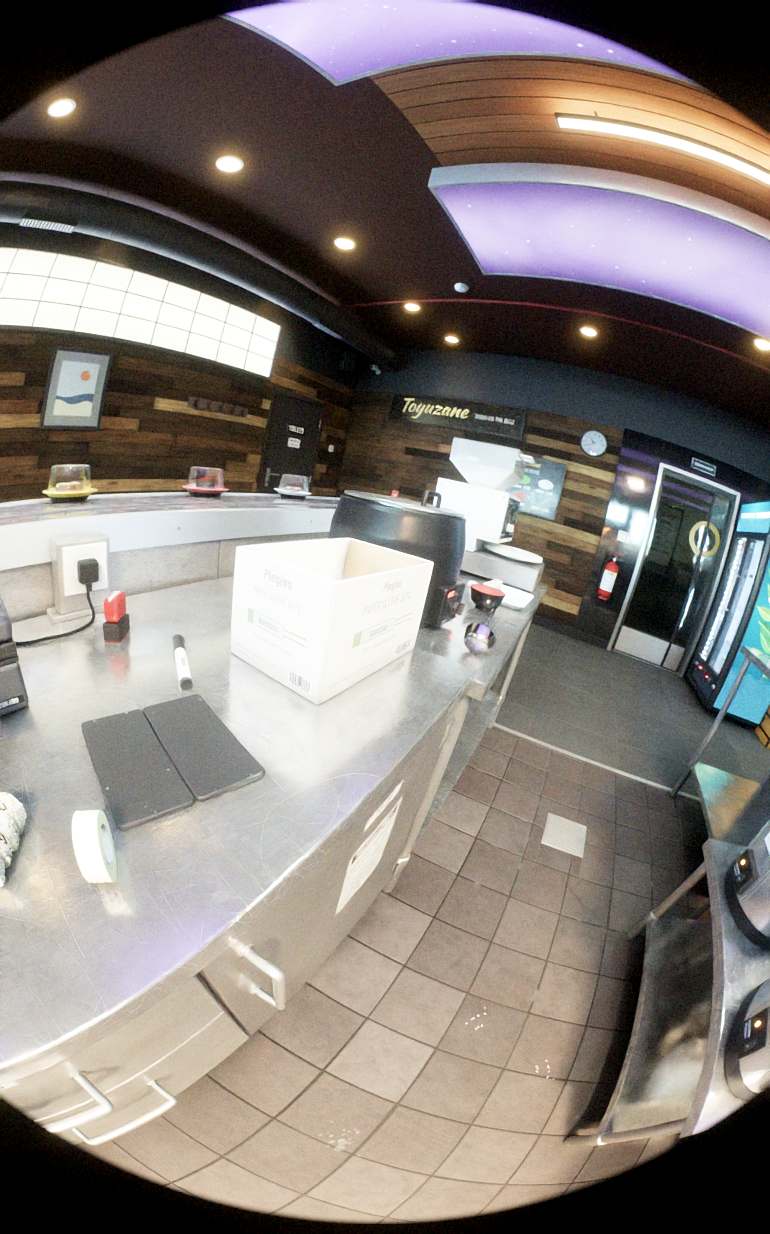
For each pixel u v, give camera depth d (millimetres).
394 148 842
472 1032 534
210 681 469
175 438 2782
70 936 126
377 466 4676
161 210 1222
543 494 3751
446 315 2913
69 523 511
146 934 157
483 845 1238
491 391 3760
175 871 215
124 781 271
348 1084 369
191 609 669
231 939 192
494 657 800
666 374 2480
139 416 2405
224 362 2795
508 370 3598
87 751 293
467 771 1656
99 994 98
